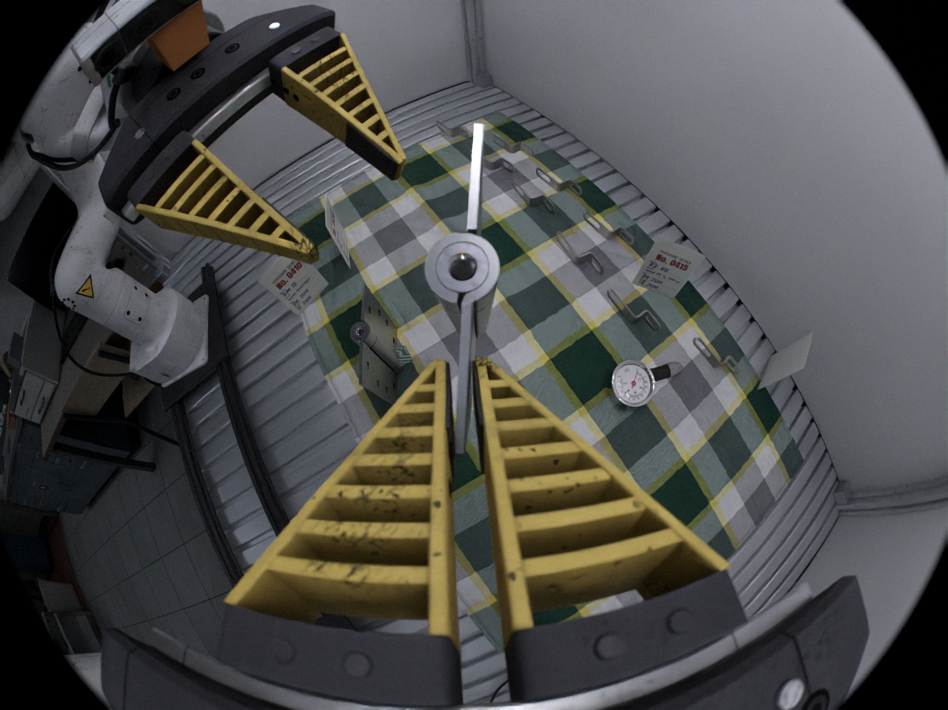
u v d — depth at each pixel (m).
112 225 0.240
